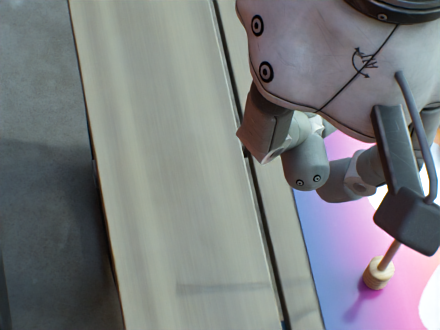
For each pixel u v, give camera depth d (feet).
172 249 3.207
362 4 1.431
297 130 1.796
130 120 3.339
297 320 3.161
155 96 3.373
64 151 5.347
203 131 3.344
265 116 1.626
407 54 1.484
